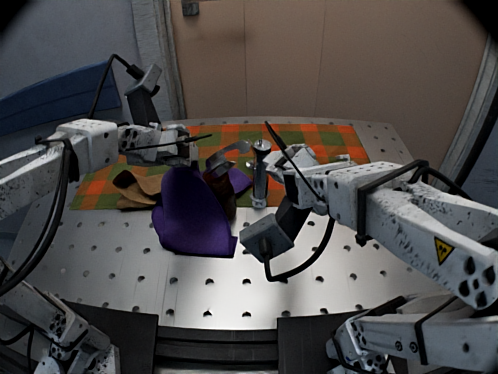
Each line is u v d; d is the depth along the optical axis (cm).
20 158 14.1
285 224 23.3
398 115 74.6
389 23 51.6
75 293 35.9
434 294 13.7
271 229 22.7
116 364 24.6
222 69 66.6
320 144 57.4
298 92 71.7
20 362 23.3
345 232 42.6
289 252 40.7
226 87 71.0
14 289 12.2
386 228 12.3
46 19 42.4
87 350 23.4
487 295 5.9
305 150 25.2
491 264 5.9
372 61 61.7
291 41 59.8
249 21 55.8
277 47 61.4
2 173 13.1
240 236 23.9
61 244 41.9
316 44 59.9
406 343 11.0
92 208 47.2
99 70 56.3
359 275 37.5
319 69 65.7
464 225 10.5
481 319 6.3
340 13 52.0
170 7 51.7
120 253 40.9
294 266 39.1
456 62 55.2
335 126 62.1
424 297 14.3
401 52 57.7
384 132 61.3
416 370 26.7
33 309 14.0
